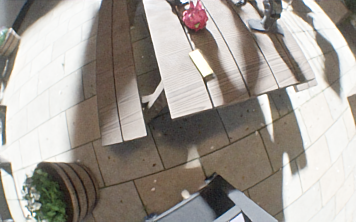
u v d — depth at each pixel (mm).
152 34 535
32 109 1329
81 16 1659
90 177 1044
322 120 1102
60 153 1179
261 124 1148
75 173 890
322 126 1087
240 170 1071
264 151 1092
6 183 1077
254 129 1144
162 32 535
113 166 1132
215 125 1172
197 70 485
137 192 1074
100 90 808
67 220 690
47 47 1576
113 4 1018
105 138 738
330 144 1026
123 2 1012
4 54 1486
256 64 481
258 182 1034
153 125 1200
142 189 1077
